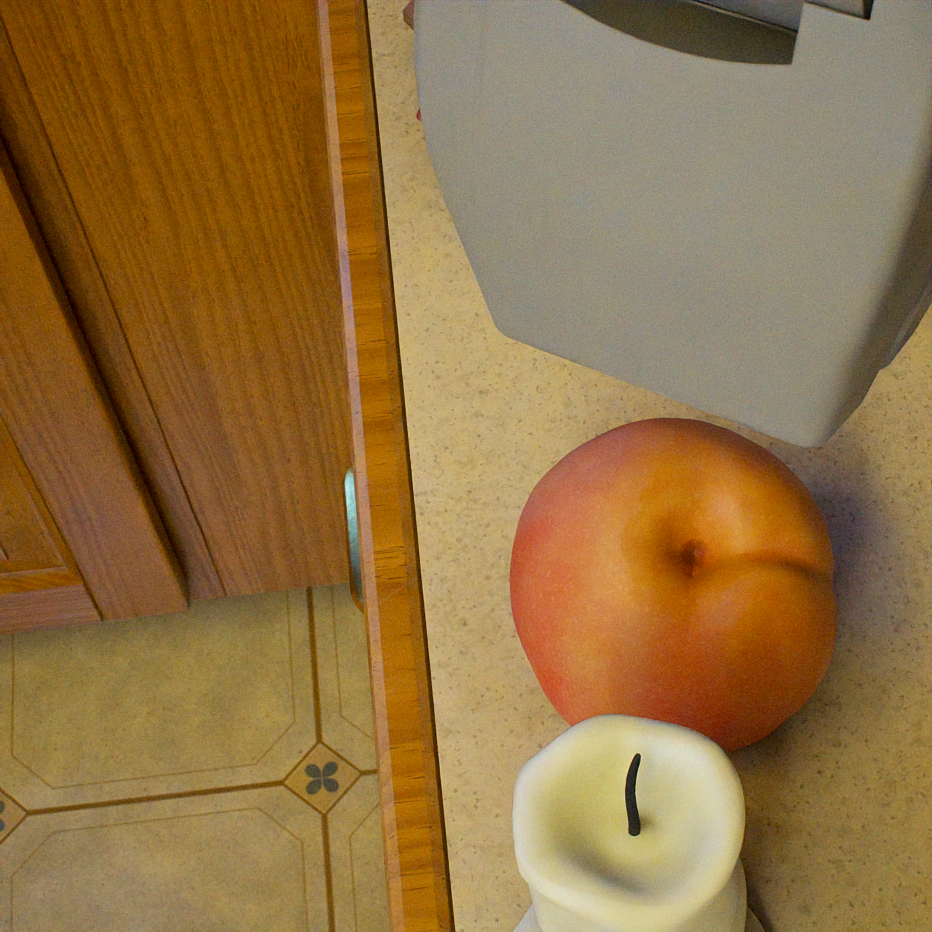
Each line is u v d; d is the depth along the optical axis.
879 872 0.552
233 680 1.607
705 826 0.444
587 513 0.521
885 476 0.605
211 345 1.266
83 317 1.232
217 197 1.152
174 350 1.267
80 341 1.227
